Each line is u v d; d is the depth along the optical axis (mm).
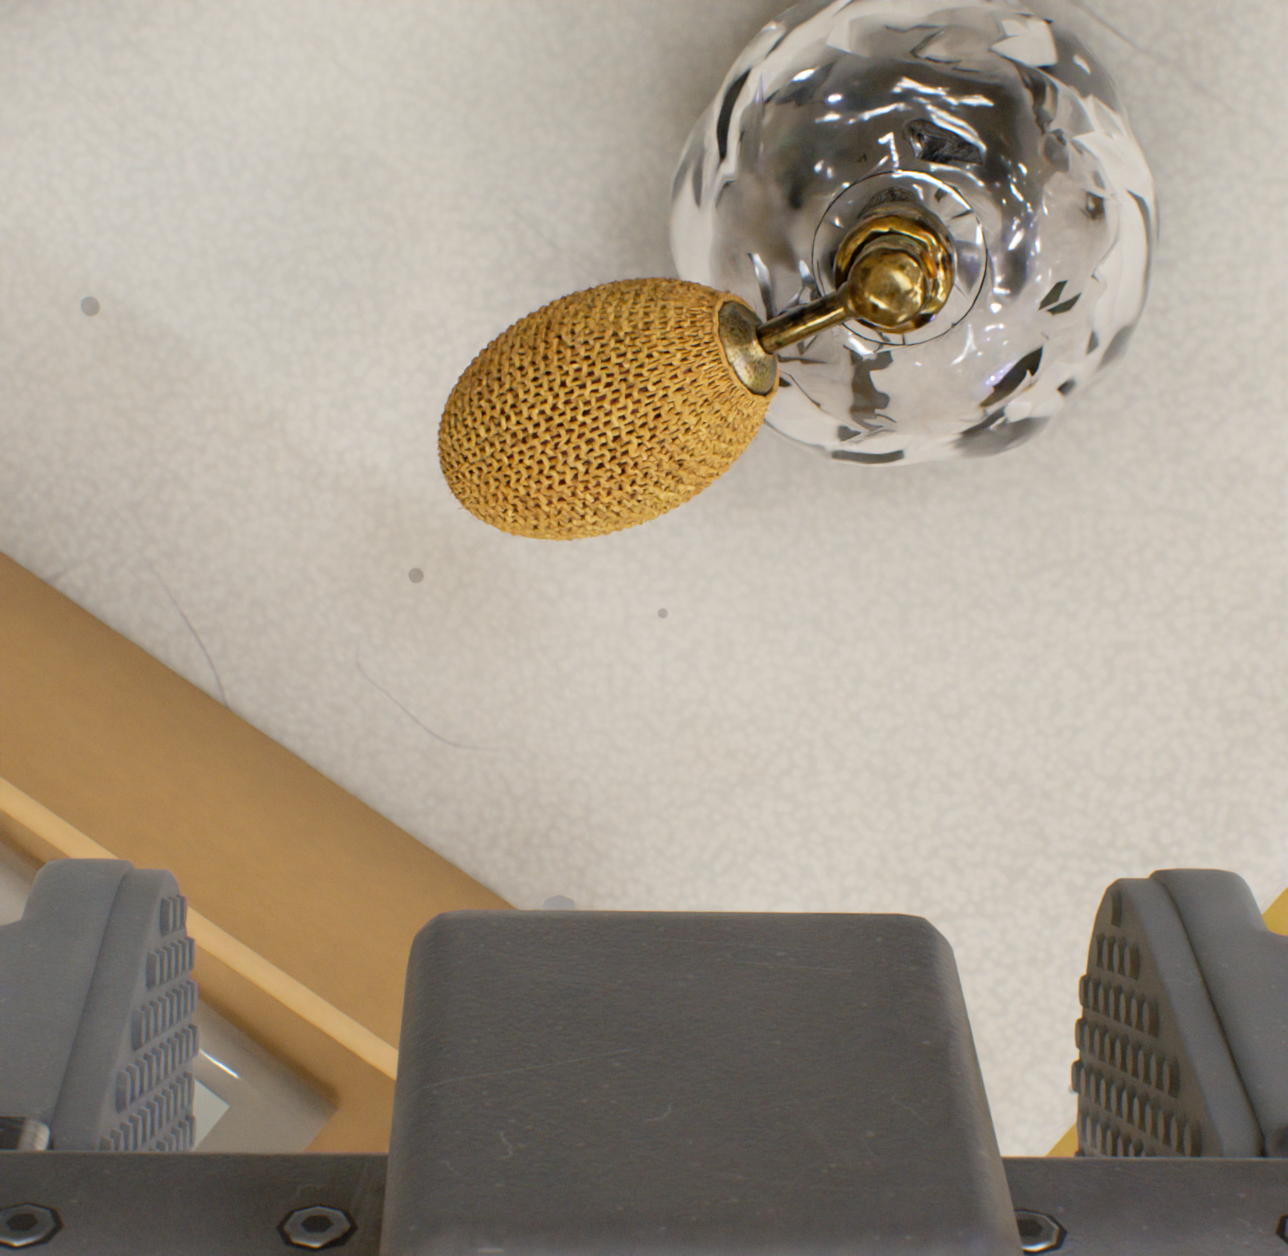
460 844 493
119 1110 215
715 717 482
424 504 480
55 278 479
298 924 443
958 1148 154
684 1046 163
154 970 230
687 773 485
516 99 462
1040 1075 490
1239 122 448
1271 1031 219
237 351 478
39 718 448
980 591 471
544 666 484
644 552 477
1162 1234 185
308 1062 502
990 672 474
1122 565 467
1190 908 237
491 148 464
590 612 481
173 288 476
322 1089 503
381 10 461
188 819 450
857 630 476
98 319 479
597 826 489
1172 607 468
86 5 467
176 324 478
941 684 476
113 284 478
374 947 451
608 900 492
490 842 493
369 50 463
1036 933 484
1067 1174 191
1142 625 469
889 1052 163
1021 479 466
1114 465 464
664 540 476
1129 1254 183
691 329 382
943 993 169
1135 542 466
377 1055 428
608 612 480
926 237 383
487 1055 161
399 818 494
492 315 471
